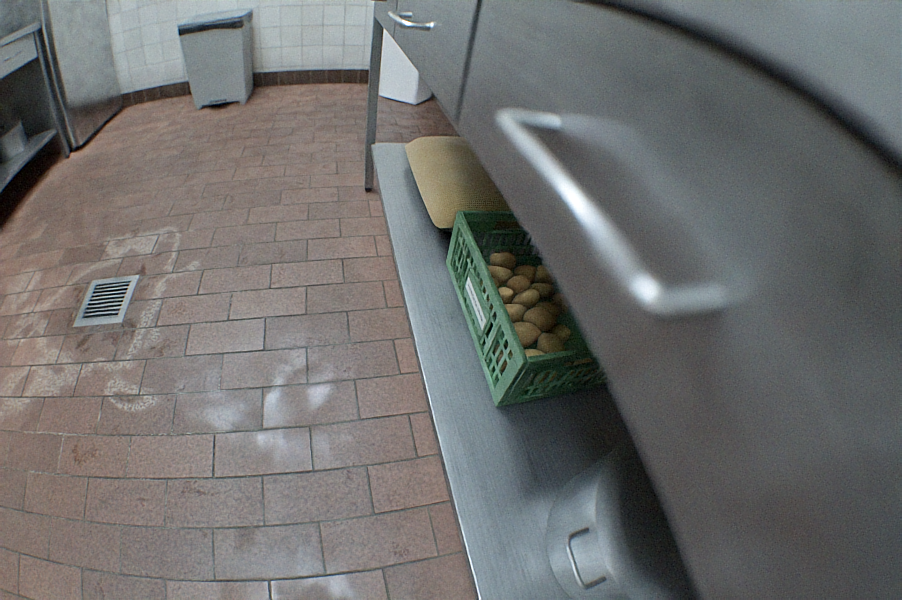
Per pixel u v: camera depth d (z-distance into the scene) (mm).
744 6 62
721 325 111
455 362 756
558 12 172
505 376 635
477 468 616
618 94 146
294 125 1891
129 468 672
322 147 1737
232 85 1943
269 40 2080
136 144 1647
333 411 875
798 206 77
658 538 381
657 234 139
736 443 103
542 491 599
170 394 818
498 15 241
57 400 715
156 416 772
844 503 57
